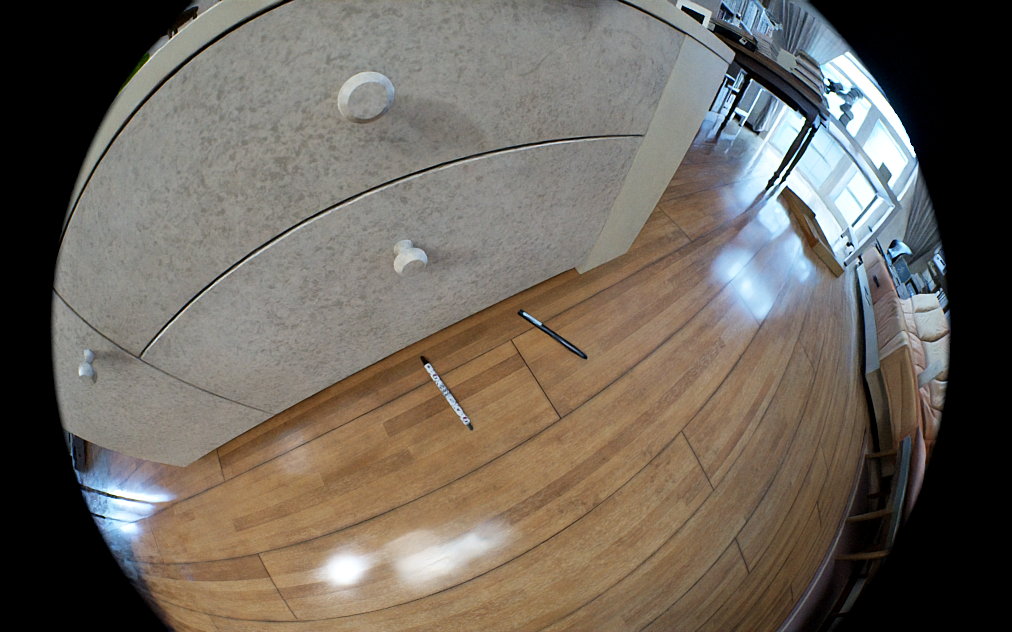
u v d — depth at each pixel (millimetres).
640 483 366
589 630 246
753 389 444
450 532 324
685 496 353
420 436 383
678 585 274
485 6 81
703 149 986
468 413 404
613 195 336
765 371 465
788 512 305
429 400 407
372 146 138
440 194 205
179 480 248
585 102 180
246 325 181
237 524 258
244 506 280
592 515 344
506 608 270
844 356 519
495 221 271
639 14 97
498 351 449
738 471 367
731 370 461
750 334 505
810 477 335
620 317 493
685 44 127
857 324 636
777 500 326
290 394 313
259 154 93
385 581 275
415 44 91
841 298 687
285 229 146
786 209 925
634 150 266
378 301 276
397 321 328
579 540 326
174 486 234
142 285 72
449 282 321
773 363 476
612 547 319
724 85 1020
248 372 224
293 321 219
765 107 1573
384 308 292
